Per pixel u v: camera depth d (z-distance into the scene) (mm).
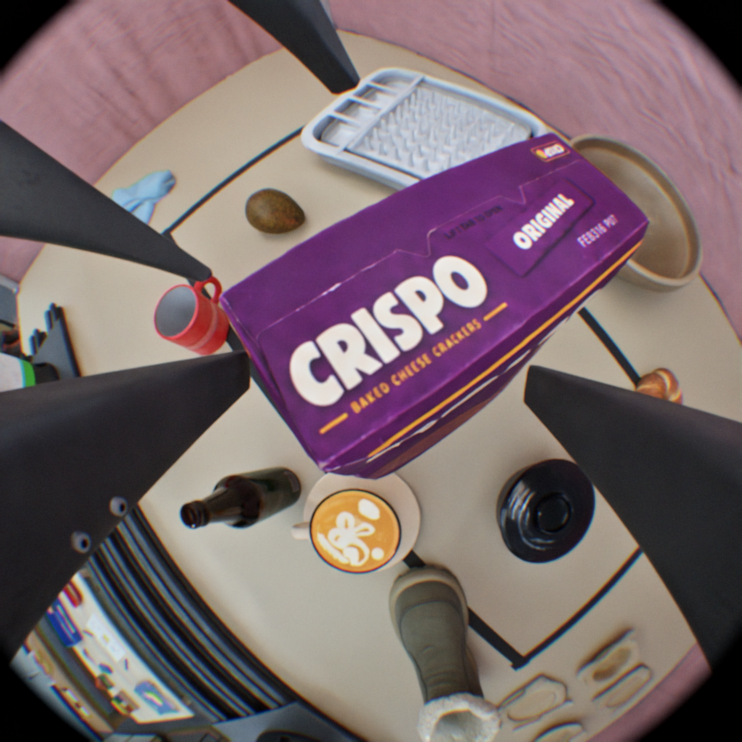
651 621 315
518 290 91
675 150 316
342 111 516
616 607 342
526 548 326
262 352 90
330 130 504
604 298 452
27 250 608
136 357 518
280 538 433
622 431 52
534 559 323
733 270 342
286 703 330
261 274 98
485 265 94
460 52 536
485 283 92
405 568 408
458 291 91
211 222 557
